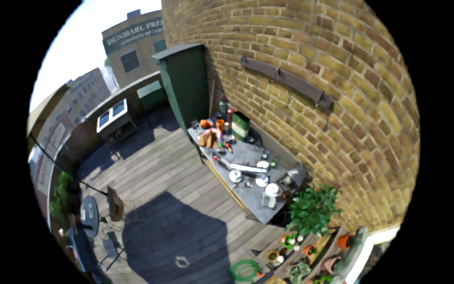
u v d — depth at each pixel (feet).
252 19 1.597
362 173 1.083
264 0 1.010
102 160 6.217
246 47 2.312
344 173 1.564
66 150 3.364
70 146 3.808
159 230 4.116
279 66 1.979
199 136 4.167
